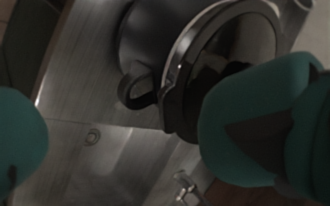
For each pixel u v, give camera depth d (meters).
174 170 0.861
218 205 0.843
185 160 0.868
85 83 0.500
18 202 0.537
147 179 0.861
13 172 0.051
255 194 0.759
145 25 0.390
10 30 0.948
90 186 0.877
